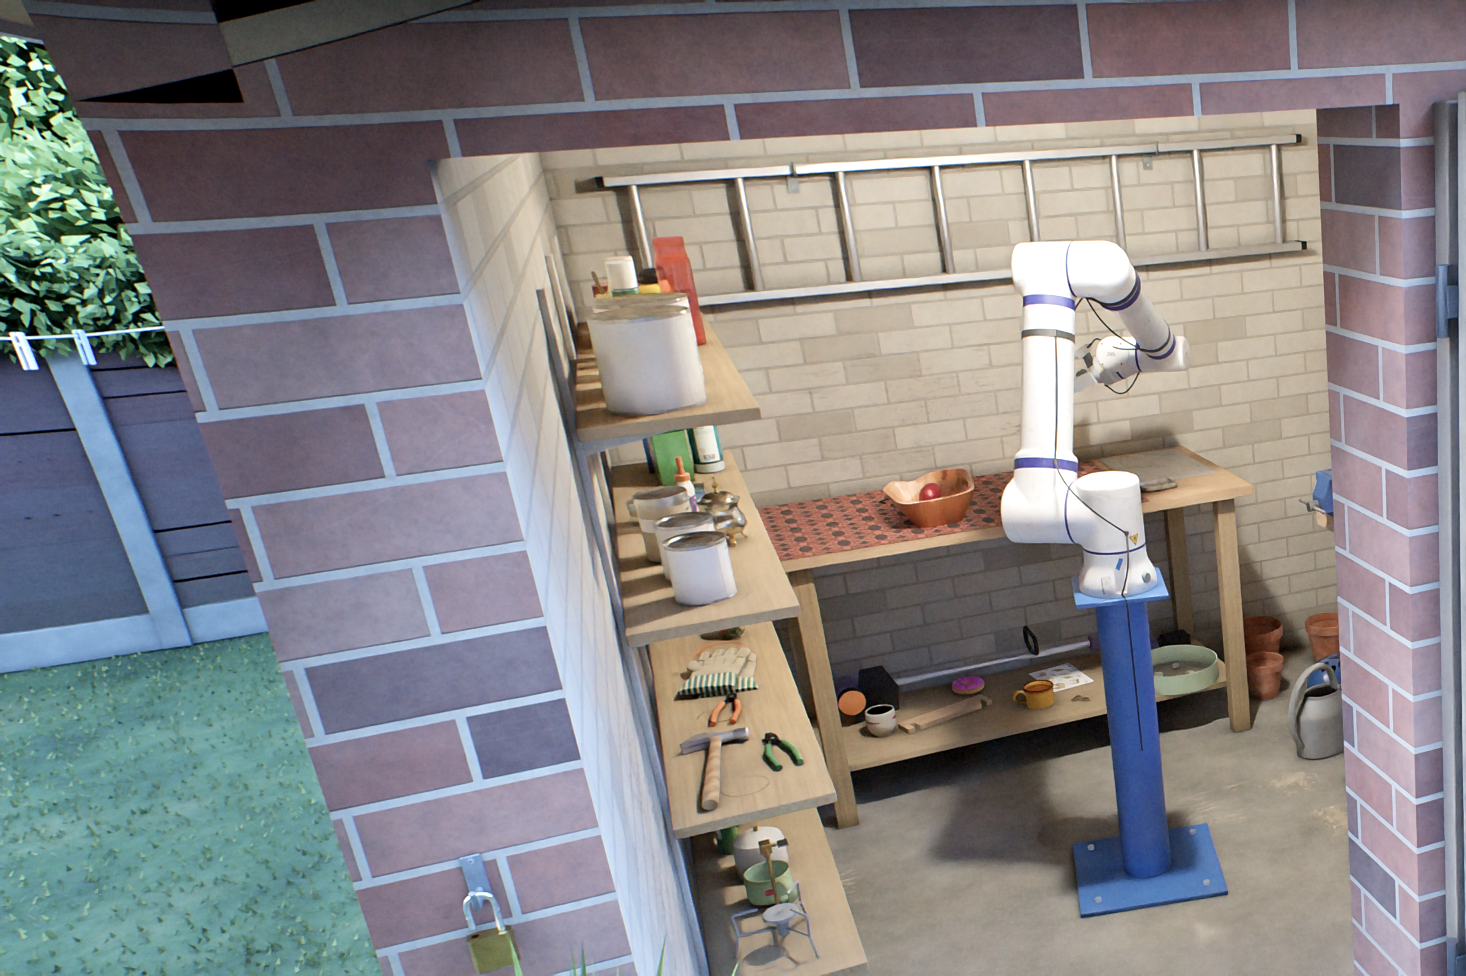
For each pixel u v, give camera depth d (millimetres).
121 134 1131
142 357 5744
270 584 1264
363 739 1334
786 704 3155
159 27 1122
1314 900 3798
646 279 3167
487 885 1420
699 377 2508
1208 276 4893
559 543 1738
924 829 4278
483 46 1210
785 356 4392
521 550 1343
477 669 1358
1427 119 1603
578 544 2070
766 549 2936
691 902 2831
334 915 3966
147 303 5606
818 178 4279
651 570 2836
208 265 1176
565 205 4022
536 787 1414
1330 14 1518
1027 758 4699
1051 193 4583
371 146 1198
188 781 4853
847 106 1346
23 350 3841
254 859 4312
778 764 2841
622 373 2421
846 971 2870
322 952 3810
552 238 3409
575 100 1251
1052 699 4670
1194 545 5184
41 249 5604
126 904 4099
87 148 5853
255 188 1174
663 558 2752
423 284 1244
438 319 1257
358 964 3748
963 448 4711
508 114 1233
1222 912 3765
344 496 1268
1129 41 1438
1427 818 1919
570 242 4055
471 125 1224
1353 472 1871
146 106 1132
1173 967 3543
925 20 1352
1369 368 1771
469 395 1286
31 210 5717
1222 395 5050
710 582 2620
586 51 1243
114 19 1111
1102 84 1439
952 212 4471
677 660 3438
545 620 1372
